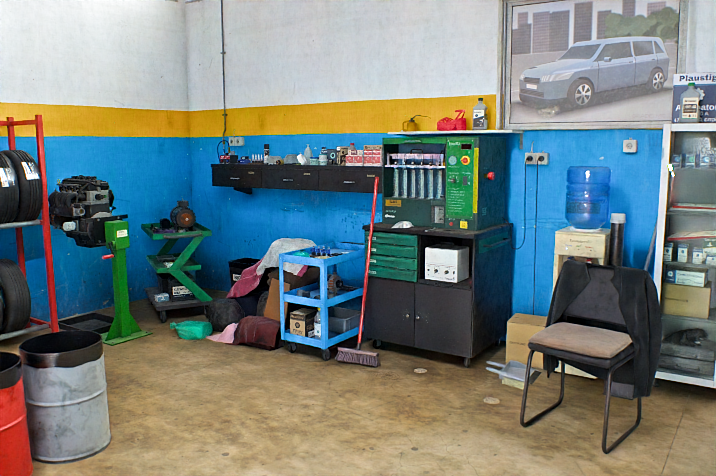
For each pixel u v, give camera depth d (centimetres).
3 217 442.9
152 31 596.1
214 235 643.3
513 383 384.6
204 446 308.8
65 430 288.1
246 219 614.2
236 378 401.1
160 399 367.0
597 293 329.6
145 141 600.7
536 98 436.1
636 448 302.5
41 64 507.8
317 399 367.4
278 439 316.6
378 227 434.3
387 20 497.3
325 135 546.6
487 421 336.0
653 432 319.2
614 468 283.9
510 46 440.9
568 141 429.2
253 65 583.8
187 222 549.2
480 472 282.7
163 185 623.1
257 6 572.0
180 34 624.3
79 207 465.0
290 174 533.4
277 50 565.1
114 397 369.5
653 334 311.6
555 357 348.9
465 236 397.5
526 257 457.2
